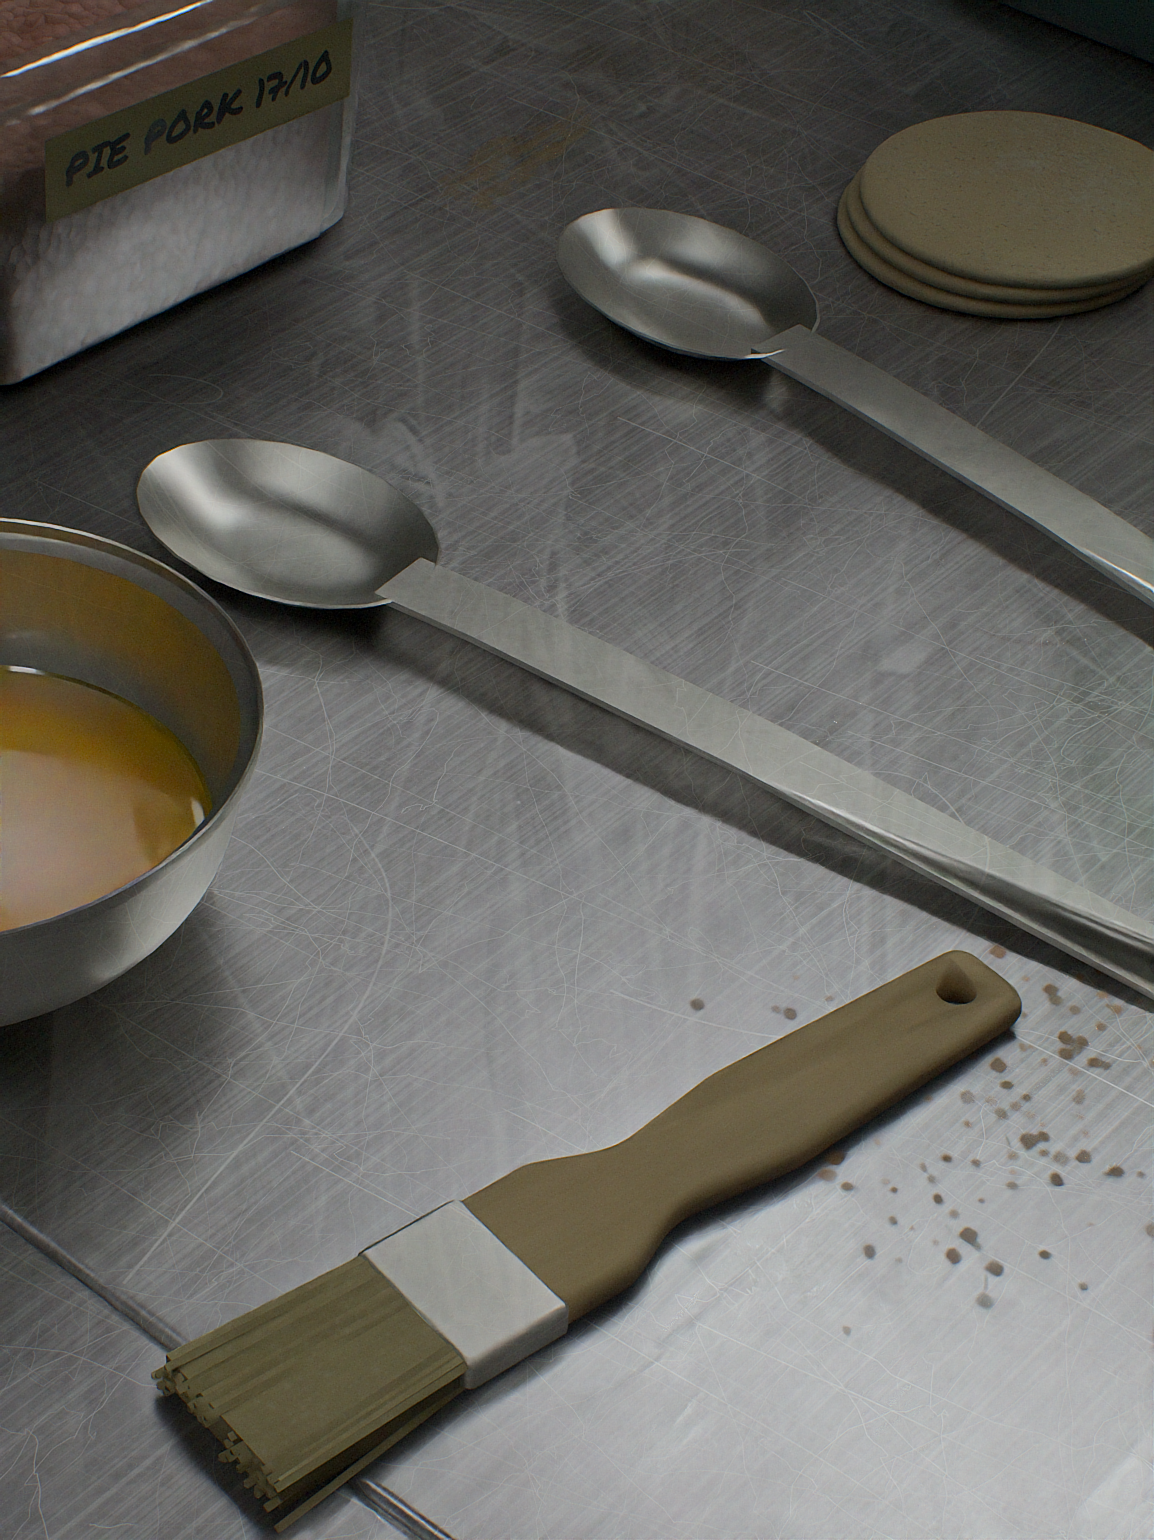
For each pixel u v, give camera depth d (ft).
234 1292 2.079
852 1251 2.119
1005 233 3.003
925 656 2.596
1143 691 2.570
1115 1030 2.281
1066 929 2.332
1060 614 2.643
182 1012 2.269
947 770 2.490
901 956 2.332
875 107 3.271
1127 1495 1.977
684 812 2.445
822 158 3.191
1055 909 2.346
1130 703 2.558
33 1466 1.971
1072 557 2.702
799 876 2.394
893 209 3.034
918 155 3.108
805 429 2.834
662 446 2.809
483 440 2.808
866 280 3.022
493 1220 2.095
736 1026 2.274
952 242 2.989
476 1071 2.234
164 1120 2.191
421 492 2.748
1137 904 2.380
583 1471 1.979
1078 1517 1.963
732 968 2.318
